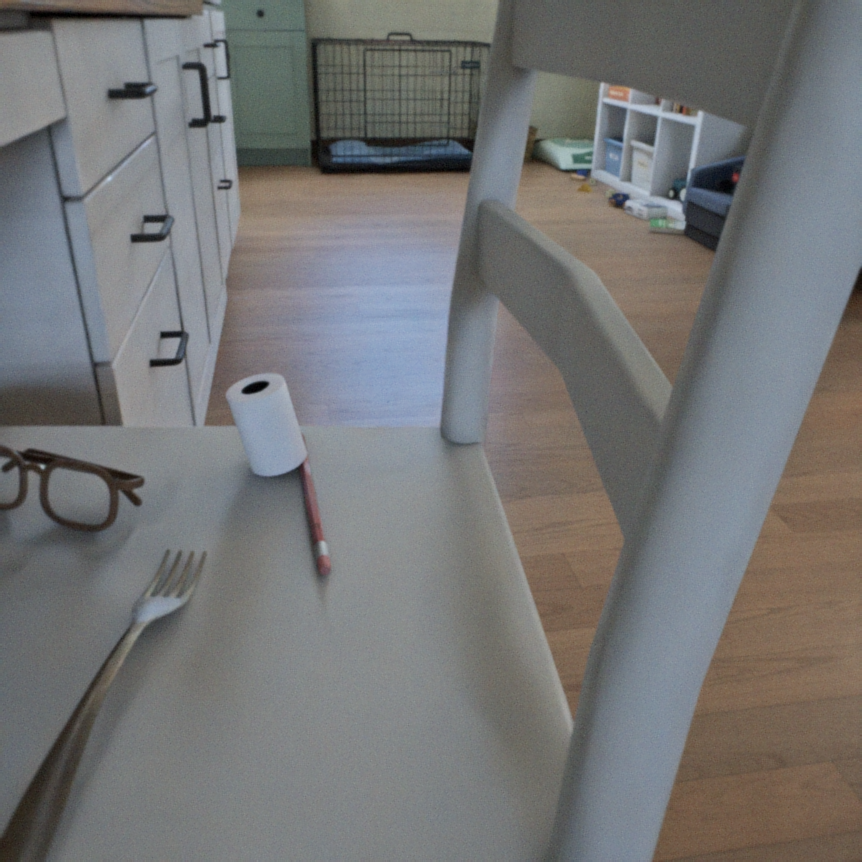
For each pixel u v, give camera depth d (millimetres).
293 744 337
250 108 4165
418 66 4536
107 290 751
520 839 300
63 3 597
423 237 2984
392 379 1796
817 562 1209
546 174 4288
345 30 4467
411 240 2940
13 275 699
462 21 4545
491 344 555
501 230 462
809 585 1158
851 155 158
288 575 439
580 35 367
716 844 788
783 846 788
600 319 304
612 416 273
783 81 163
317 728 345
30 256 695
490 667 379
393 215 3313
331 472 540
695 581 205
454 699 361
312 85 4567
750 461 189
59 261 701
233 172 2736
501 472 1433
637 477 241
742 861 773
